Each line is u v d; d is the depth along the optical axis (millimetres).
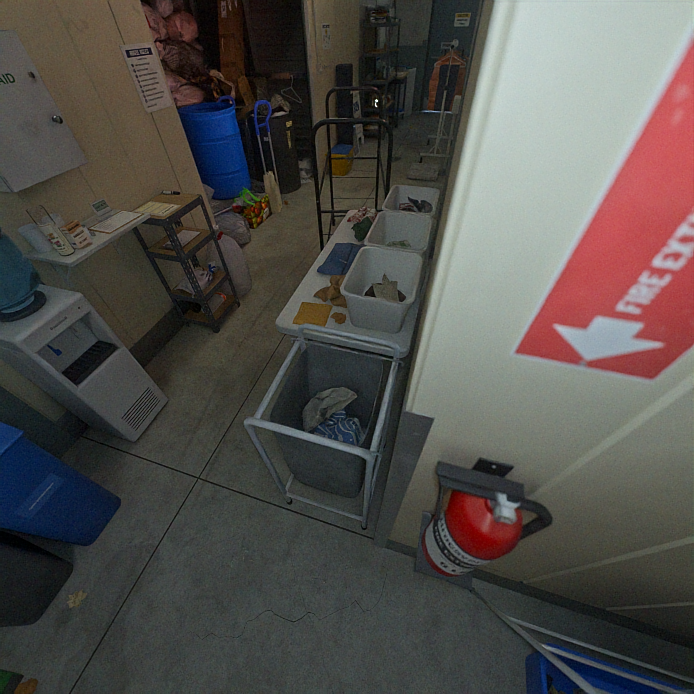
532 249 275
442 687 1099
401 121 6907
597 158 217
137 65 1684
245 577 1336
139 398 1725
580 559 791
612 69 184
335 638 1197
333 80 4233
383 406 1003
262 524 1478
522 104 208
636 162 209
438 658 1151
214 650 1179
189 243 1995
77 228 1371
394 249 1398
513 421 460
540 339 336
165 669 1144
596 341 317
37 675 1133
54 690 1106
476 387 430
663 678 1092
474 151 240
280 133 3707
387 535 1198
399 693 1092
